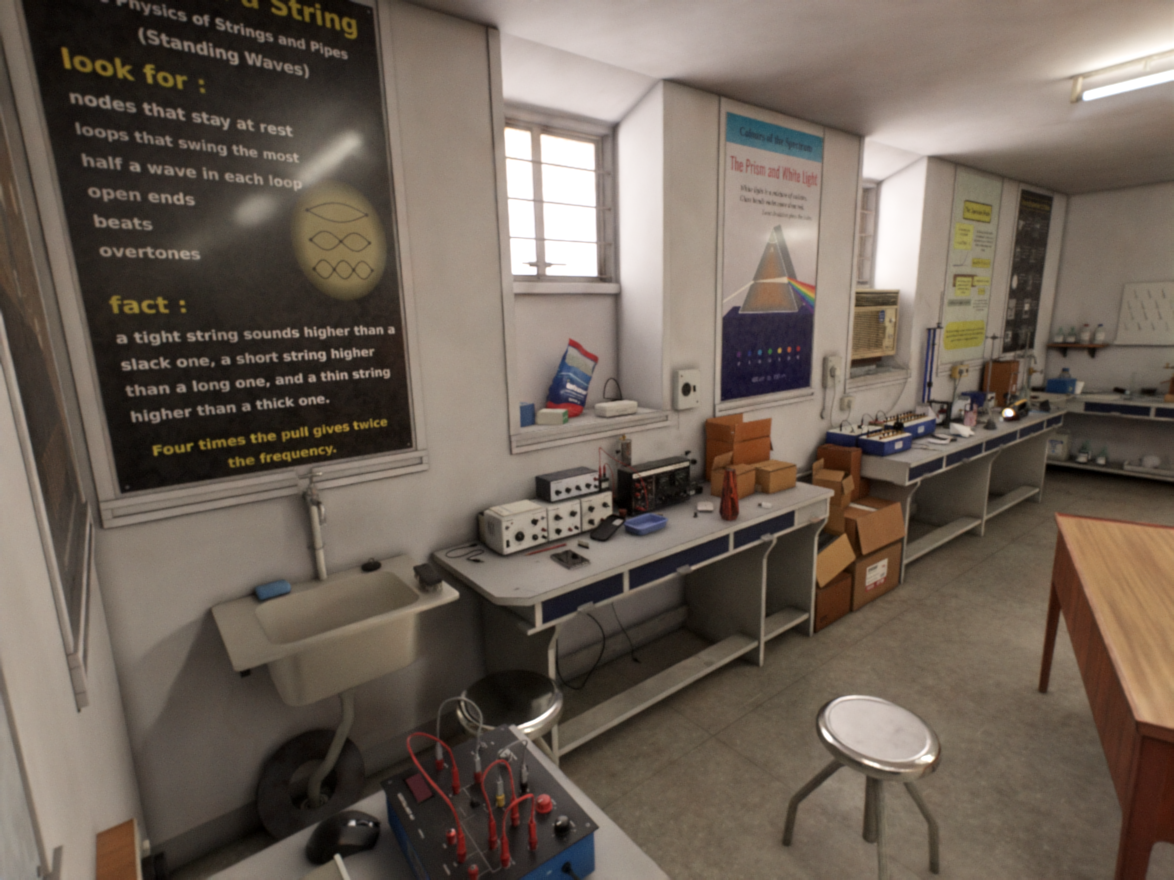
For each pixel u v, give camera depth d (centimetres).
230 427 167.4
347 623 188.0
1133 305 517.9
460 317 204.6
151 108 147.8
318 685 157.9
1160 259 502.3
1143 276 511.6
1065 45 224.0
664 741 220.9
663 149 247.8
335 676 160.2
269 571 179.3
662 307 260.4
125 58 143.8
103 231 145.6
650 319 267.1
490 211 205.8
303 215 170.9
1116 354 531.8
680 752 215.3
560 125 253.9
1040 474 469.8
